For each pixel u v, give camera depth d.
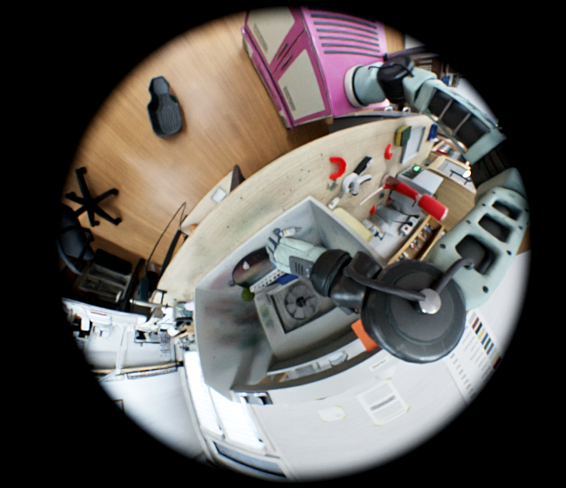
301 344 0.401
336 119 0.580
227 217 0.224
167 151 0.346
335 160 0.227
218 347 0.238
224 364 0.206
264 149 0.705
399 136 0.196
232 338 0.310
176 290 0.284
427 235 0.444
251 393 0.131
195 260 0.252
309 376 0.152
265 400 0.116
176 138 0.329
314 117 0.352
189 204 0.702
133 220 0.418
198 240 0.220
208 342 0.224
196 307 0.272
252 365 0.278
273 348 0.428
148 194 0.421
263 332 0.475
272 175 0.204
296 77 0.188
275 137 0.661
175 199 0.599
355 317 0.379
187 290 0.317
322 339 0.383
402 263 0.060
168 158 0.380
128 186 0.270
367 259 0.085
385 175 0.349
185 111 0.242
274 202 0.256
